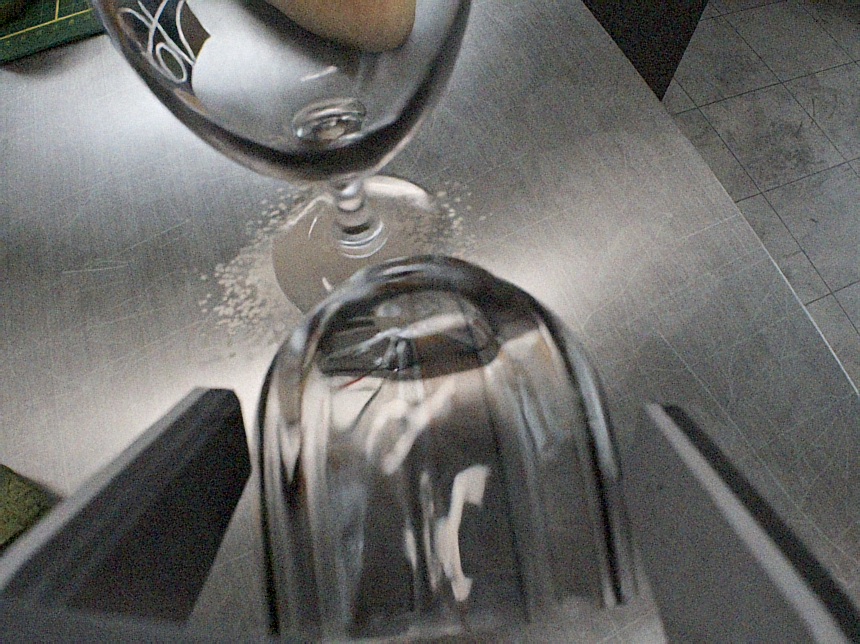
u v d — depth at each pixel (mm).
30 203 233
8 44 273
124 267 218
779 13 1519
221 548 176
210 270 216
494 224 219
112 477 67
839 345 1120
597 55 253
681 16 1028
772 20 1507
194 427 82
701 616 65
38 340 207
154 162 238
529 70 250
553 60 252
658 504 83
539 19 263
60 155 243
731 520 61
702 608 65
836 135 1337
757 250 210
